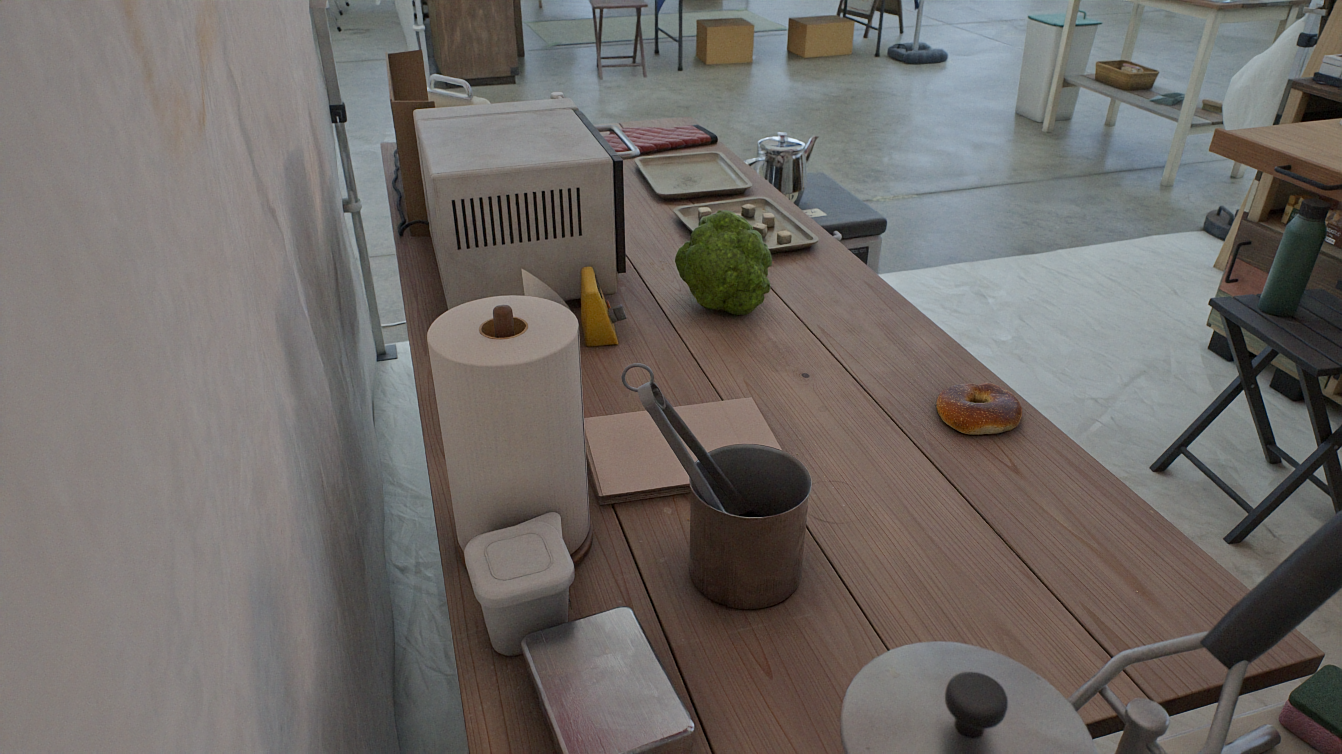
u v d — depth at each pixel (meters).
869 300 1.415
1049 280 3.118
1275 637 0.440
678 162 1.957
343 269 1.771
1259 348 2.523
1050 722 0.426
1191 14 3.671
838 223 2.386
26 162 0.278
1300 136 2.008
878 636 0.842
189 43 0.612
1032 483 1.029
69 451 0.264
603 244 1.336
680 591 0.885
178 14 0.576
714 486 0.910
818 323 1.351
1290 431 2.358
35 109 0.300
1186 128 3.787
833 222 2.387
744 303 1.337
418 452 2.275
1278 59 3.199
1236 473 2.206
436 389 0.823
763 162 2.397
